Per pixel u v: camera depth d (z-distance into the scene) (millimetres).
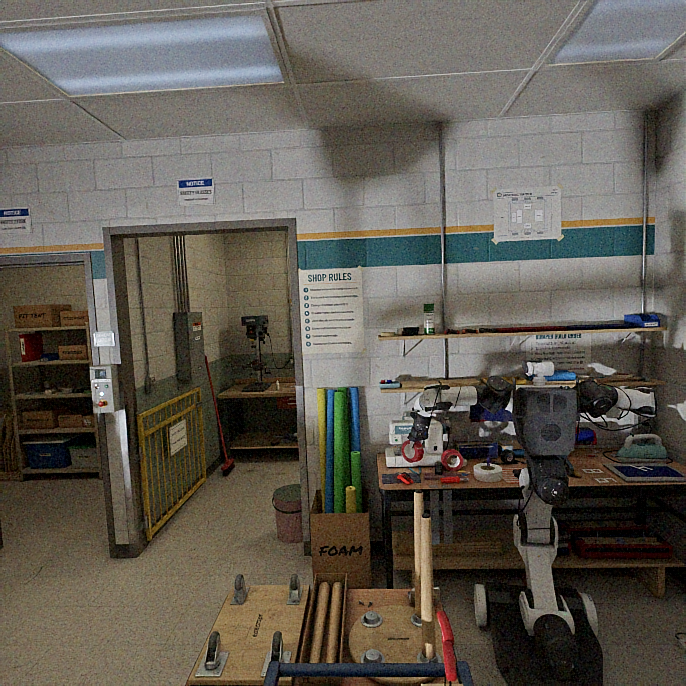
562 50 2056
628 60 2152
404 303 2926
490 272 2883
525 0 1708
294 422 5648
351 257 2916
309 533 3089
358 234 2901
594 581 2703
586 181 2806
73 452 4914
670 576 2722
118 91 2271
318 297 2945
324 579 1564
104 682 2097
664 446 2788
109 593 2771
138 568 3033
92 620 2530
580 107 2680
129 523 3144
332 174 2876
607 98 2573
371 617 1361
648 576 2596
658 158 2753
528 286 2880
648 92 2518
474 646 2228
